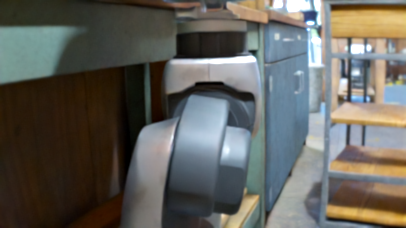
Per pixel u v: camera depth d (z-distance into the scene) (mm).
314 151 2780
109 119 1461
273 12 1486
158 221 360
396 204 1620
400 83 6576
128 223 369
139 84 1507
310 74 4160
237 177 356
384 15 1382
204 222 435
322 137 3168
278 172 1749
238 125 442
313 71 4156
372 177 1476
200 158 355
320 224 1618
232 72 432
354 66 4842
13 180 1005
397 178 1424
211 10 842
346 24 1464
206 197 355
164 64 1637
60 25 427
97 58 498
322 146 2900
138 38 594
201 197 356
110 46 525
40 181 1110
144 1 572
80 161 1298
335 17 1482
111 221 1183
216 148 358
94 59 492
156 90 1668
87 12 473
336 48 3757
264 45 1498
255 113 455
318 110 4285
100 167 1408
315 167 2425
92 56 488
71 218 1244
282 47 1765
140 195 359
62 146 1209
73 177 1261
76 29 455
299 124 2389
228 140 369
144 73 1498
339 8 1467
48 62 412
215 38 446
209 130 370
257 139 1385
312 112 4254
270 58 1513
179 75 437
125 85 1561
